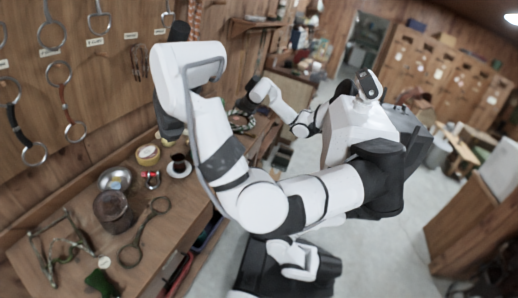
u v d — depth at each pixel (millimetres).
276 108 911
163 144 836
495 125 4318
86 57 448
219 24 1104
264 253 1127
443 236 1362
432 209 1959
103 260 378
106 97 558
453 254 1120
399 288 1138
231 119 1171
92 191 537
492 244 940
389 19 4525
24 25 260
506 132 4255
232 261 1181
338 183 326
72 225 399
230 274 1098
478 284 860
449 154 2825
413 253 1428
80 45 418
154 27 660
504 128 4338
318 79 2129
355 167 353
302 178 345
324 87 4881
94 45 460
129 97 658
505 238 887
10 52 247
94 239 415
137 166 700
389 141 411
